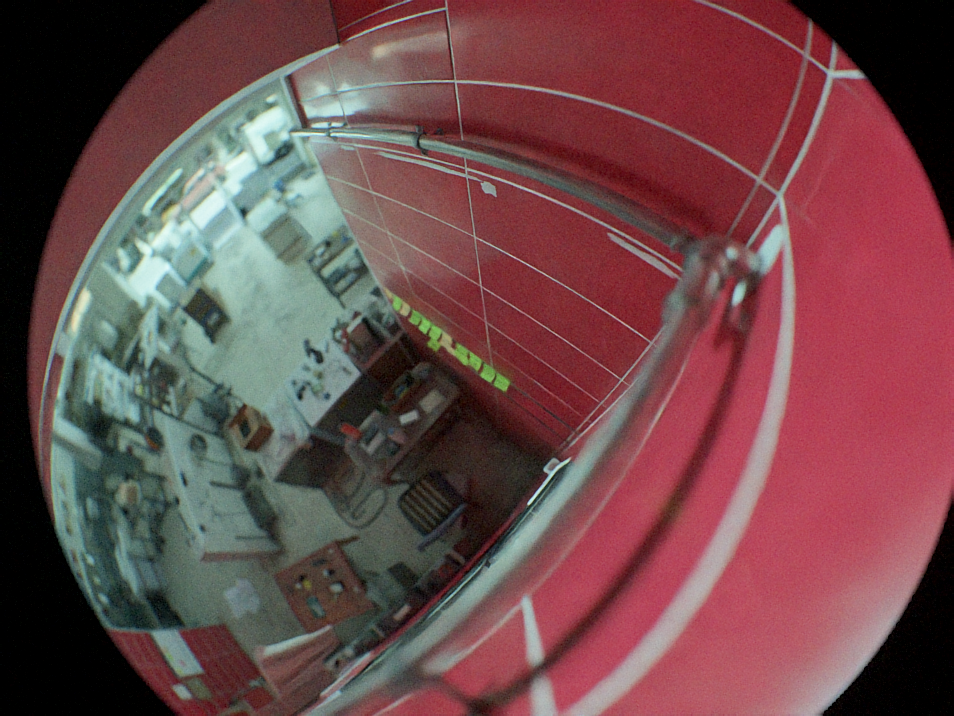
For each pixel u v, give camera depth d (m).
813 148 0.097
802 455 0.062
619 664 0.067
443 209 0.701
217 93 0.187
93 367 1.443
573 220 0.475
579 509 0.139
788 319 0.117
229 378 3.175
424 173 0.621
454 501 2.071
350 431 1.838
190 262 3.957
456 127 0.443
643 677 0.052
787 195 0.165
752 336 0.162
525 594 0.125
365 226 1.147
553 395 1.180
